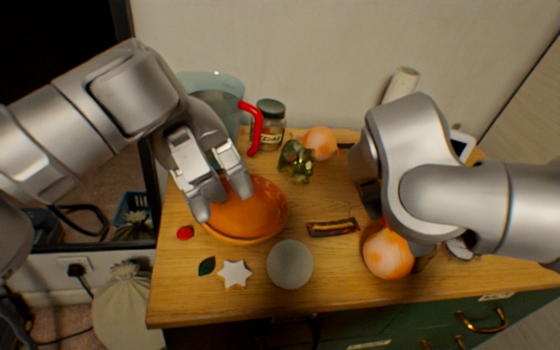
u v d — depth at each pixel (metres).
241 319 0.417
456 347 0.818
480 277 0.522
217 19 0.584
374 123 0.197
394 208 0.187
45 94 0.183
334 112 0.780
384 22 0.643
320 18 0.615
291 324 0.493
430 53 0.712
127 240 0.963
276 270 0.414
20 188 0.177
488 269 0.539
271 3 0.581
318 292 0.447
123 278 0.886
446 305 0.563
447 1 0.636
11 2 0.499
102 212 0.861
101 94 0.197
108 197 0.826
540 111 0.758
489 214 0.164
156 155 0.328
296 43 0.641
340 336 0.581
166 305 0.395
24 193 0.181
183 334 0.447
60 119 0.180
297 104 0.745
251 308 0.412
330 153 0.645
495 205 0.163
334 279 0.468
